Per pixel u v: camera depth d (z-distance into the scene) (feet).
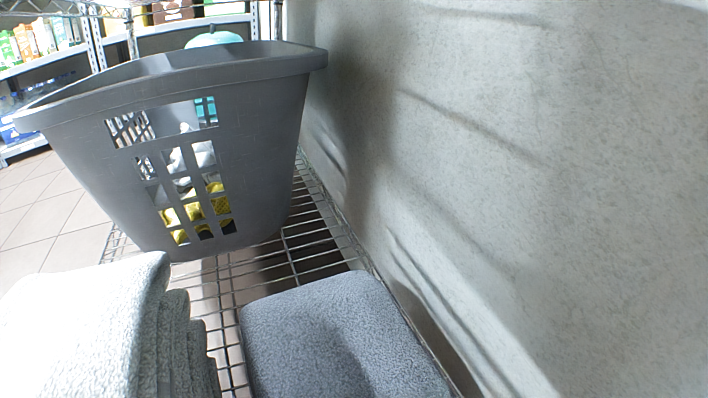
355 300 0.837
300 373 0.645
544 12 0.350
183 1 3.194
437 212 0.816
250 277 1.689
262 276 1.709
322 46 1.411
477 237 0.675
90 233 1.767
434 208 0.826
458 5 0.520
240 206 1.025
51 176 2.465
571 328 0.438
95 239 1.724
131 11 1.370
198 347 0.628
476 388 0.768
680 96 0.202
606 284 0.364
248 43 1.879
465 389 0.829
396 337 0.760
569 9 0.307
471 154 0.633
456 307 0.813
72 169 0.595
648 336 0.284
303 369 0.655
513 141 0.509
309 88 1.829
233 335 1.342
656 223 0.272
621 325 0.334
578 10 0.294
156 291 0.513
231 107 0.733
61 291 0.352
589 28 0.292
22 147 2.707
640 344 0.296
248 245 1.210
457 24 0.546
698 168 0.201
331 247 1.986
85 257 1.552
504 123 0.518
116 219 0.806
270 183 1.048
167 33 4.217
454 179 0.713
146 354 0.370
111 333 0.326
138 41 3.975
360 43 1.002
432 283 0.921
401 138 0.908
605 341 0.364
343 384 0.638
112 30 2.829
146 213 0.825
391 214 1.102
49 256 1.456
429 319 0.986
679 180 0.230
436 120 0.721
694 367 0.201
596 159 0.353
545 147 0.442
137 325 0.359
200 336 0.725
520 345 0.578
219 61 1.855
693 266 0.218
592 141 0.352
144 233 0.882
